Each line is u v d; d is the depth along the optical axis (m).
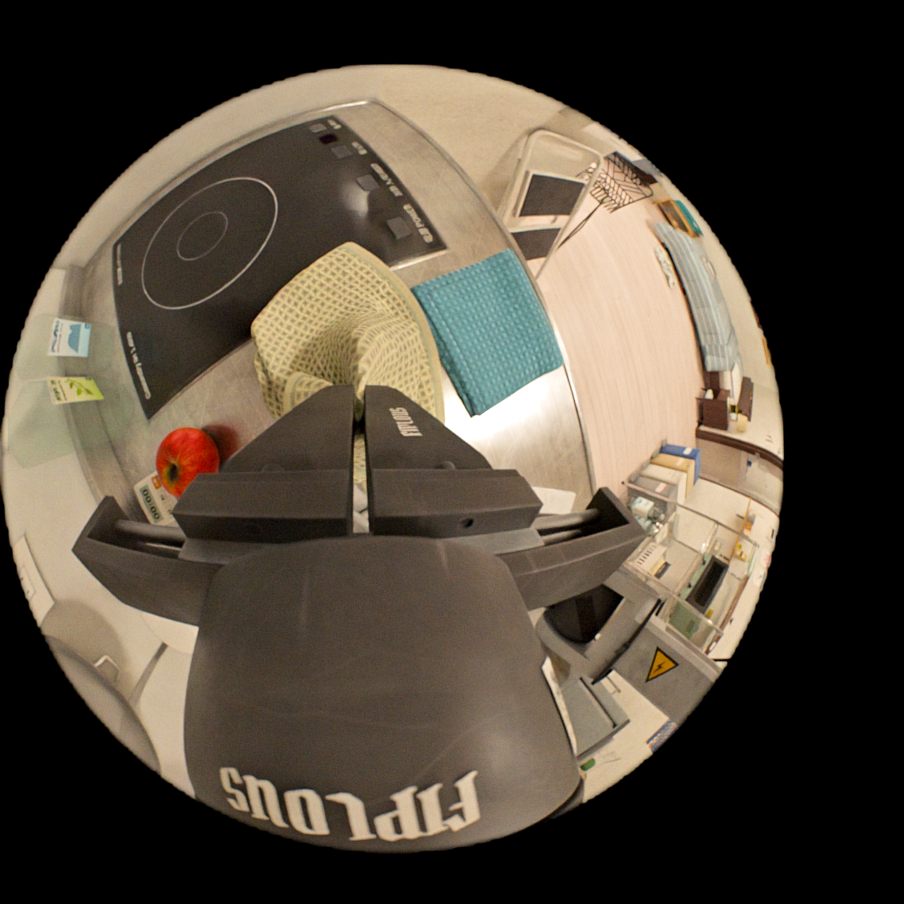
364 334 0.135
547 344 0.235
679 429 1.435
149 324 0.183
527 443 0.275
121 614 0.137
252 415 0.230
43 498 0.083
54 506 0.099
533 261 1.001
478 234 0.214
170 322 0.189
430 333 0.228
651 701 0.061
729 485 1.733
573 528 0.057
